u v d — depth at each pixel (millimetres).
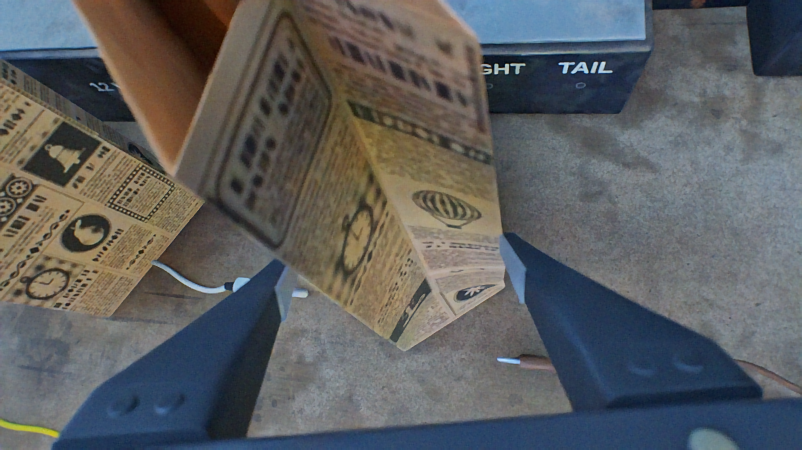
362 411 305
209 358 94
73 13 328
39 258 292
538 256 129
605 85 298
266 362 111
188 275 359
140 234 343
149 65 103
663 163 315
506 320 304
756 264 286
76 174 283
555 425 66
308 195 101
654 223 305
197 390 85
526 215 322
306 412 311
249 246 357
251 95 74
